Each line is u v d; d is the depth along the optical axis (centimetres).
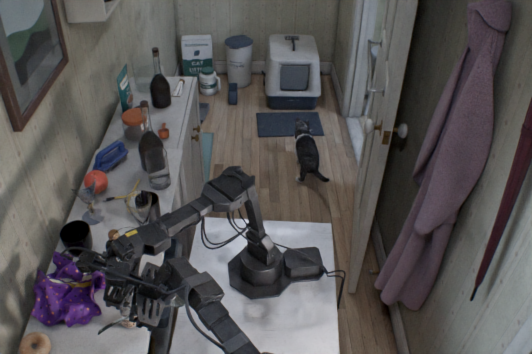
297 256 148.8
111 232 131.4
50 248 144.2
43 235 139.2
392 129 167.5
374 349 206.3
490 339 123.4
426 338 173.6
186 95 221.1
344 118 351.5
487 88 117.5
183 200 205.1
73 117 164.0
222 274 149.7
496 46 114.0
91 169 175.1
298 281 147.2
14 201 121.0
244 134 333.8
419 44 184.6
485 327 126.8
